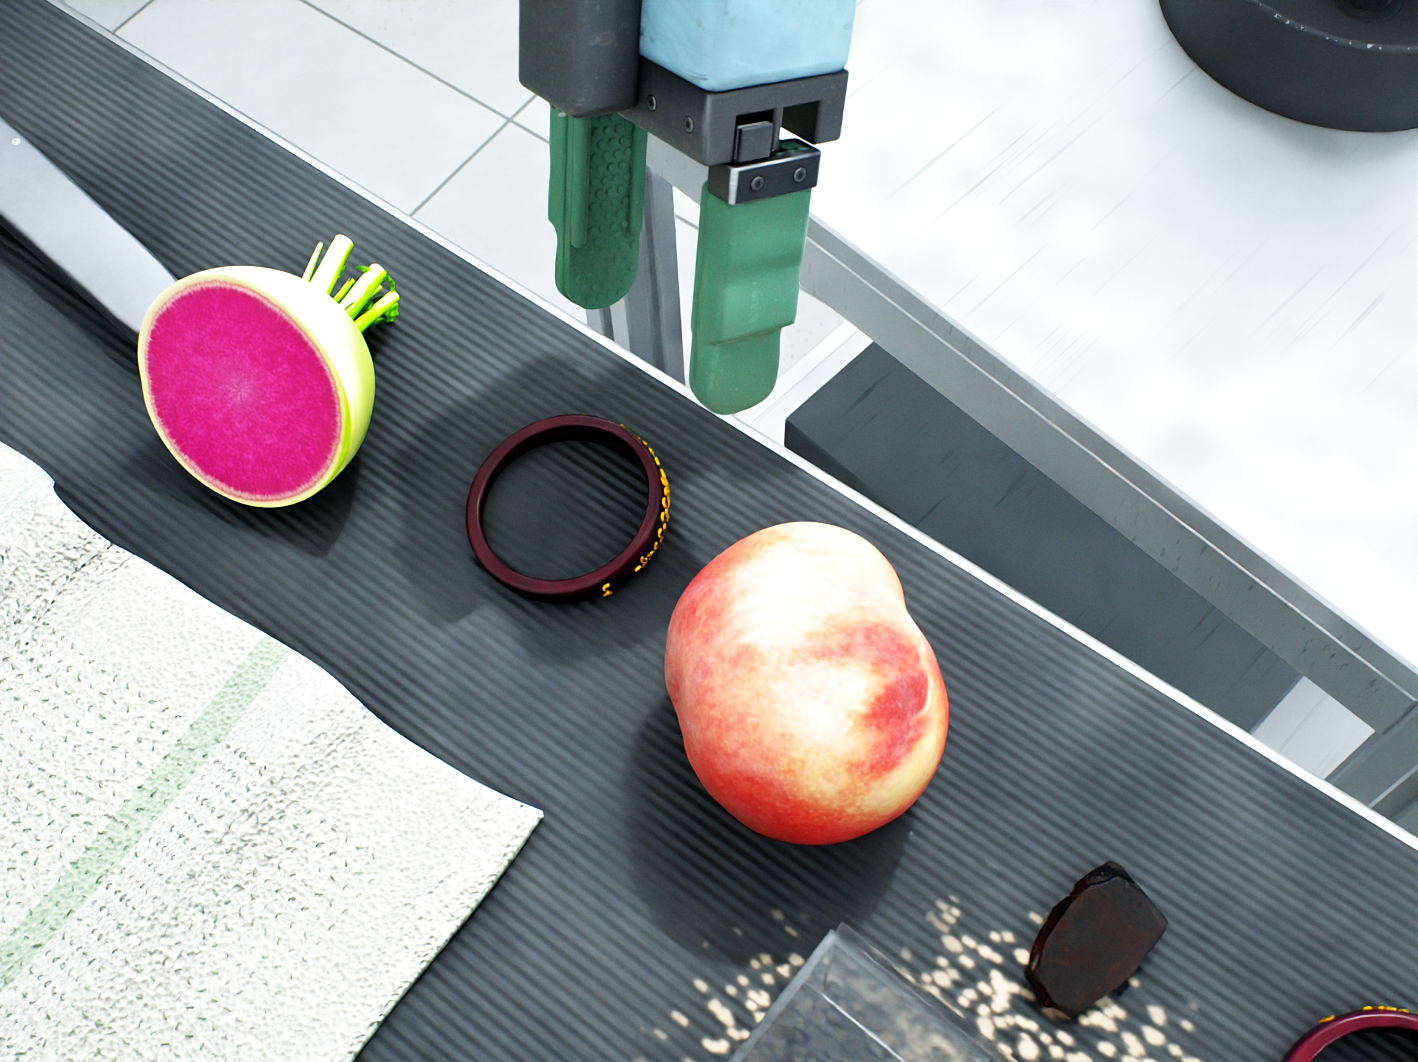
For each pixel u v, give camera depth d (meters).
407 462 0.545
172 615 0.512
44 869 0.475
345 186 0.606
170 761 0.490
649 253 0.805
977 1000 0.453
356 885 0.470
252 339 0.495
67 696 0.501
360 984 0.455
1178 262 0.591
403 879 0.469
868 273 0.604
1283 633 0.558
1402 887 0.465
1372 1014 0.434
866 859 0.474
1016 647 0.505
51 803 0.485
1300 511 0.539
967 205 0.607
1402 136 0.617
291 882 0.471
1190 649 0.899
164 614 0.513
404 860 0.472
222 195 0.605
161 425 0.526
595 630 0.513
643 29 0.407
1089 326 0.578
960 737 0.491
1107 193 0.608
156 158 0.615
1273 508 0.540
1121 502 0.581
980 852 0.474
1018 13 0.655
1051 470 0.603
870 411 0.982
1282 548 0.532
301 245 0.593
